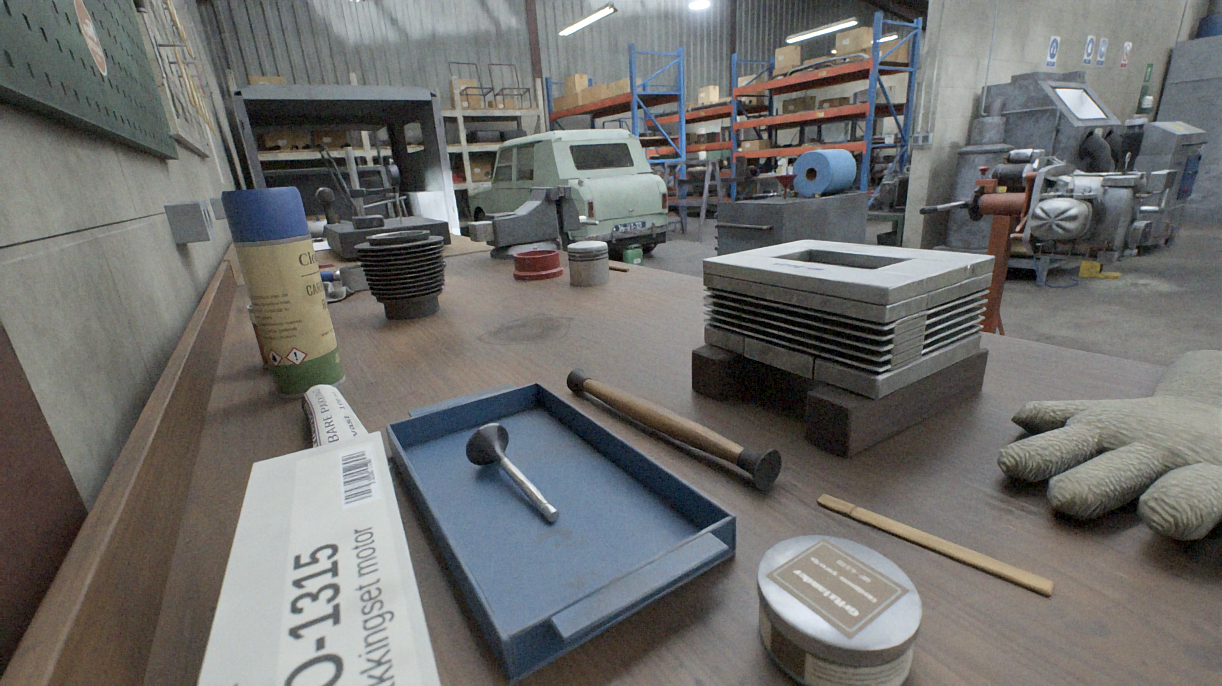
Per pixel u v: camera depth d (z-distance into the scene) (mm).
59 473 307
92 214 486
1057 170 1901
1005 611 235
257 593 207
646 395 481
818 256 477
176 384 421
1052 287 4054
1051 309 3538
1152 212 1739
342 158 8374
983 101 4113
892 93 7818
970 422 396
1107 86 5564
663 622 242
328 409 428
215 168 2289
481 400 438
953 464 346
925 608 239
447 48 9039
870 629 197
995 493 314
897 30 15363
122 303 504
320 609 197
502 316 785
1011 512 297
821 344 378
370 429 452
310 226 2453
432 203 4727
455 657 231
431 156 4829
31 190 369
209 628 256
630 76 7842
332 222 2304
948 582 253
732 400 459
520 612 249
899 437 382
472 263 1289
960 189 4011
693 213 11002
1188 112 6261
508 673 214
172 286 752
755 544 286
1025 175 1900
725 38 12112
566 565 277
